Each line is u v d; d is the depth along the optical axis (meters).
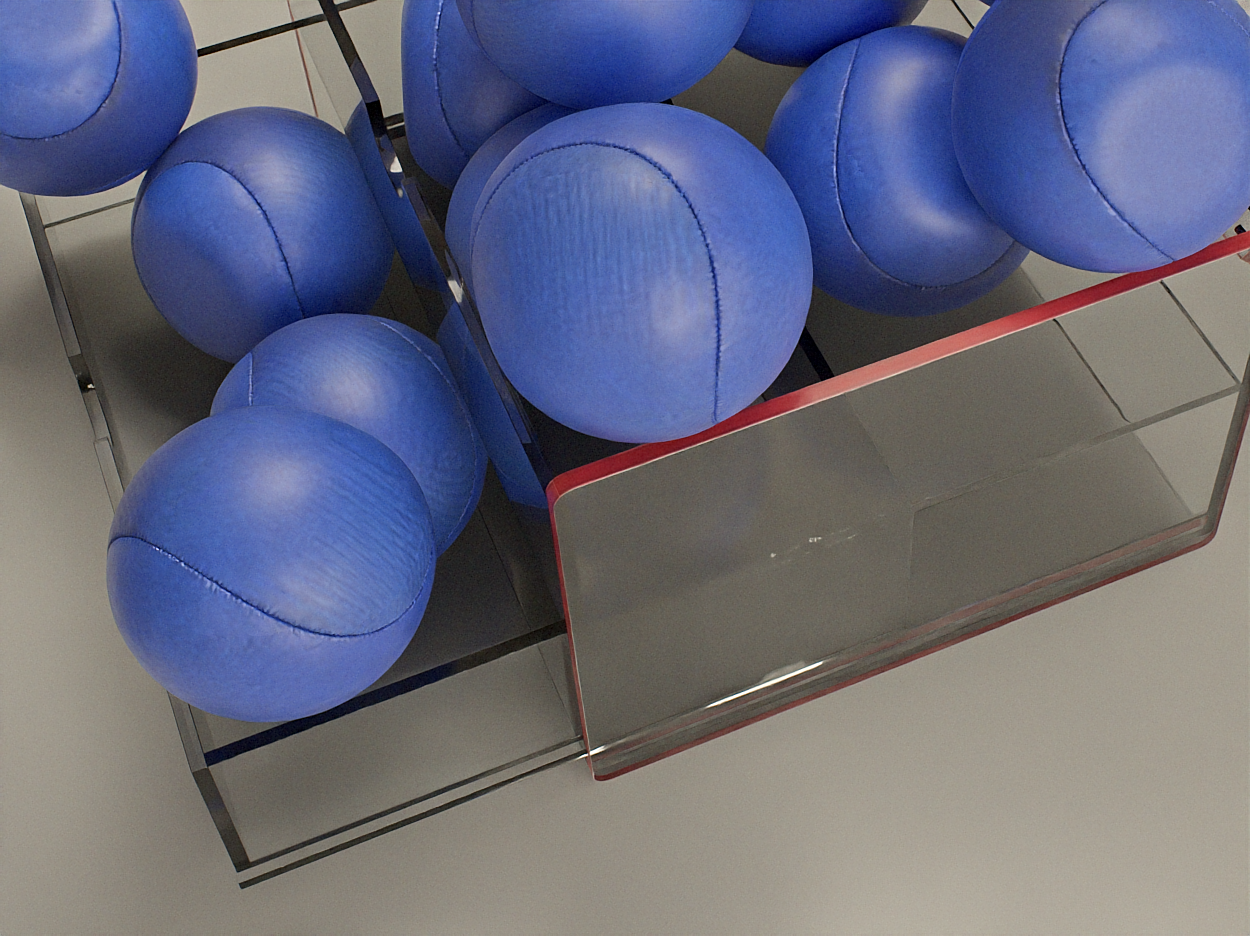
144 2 0.543
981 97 0.448
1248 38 0.446
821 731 0.534
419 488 0.473
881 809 0.520
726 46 0.474
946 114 0.488
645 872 0.511
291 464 0.444
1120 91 0.432
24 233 0.647
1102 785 0.524
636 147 0.411
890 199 0.483
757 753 0.531
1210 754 0.529
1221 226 0.452
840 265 0.496
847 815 0.520
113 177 0.554
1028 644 0.550
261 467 0.443
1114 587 0.560
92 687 0.546
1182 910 0.503
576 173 0.409
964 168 0.463
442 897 0.508
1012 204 0.451
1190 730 0.533
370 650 0.451
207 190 0.547
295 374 0.507
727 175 0.412
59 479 0.588
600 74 0.461
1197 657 0.546
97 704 0.543
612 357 0.406
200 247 0.547
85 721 0.540
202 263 0.550
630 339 0.404
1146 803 0.520
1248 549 0.567
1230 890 0.506
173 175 0.554
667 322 0.403
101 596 0.563
